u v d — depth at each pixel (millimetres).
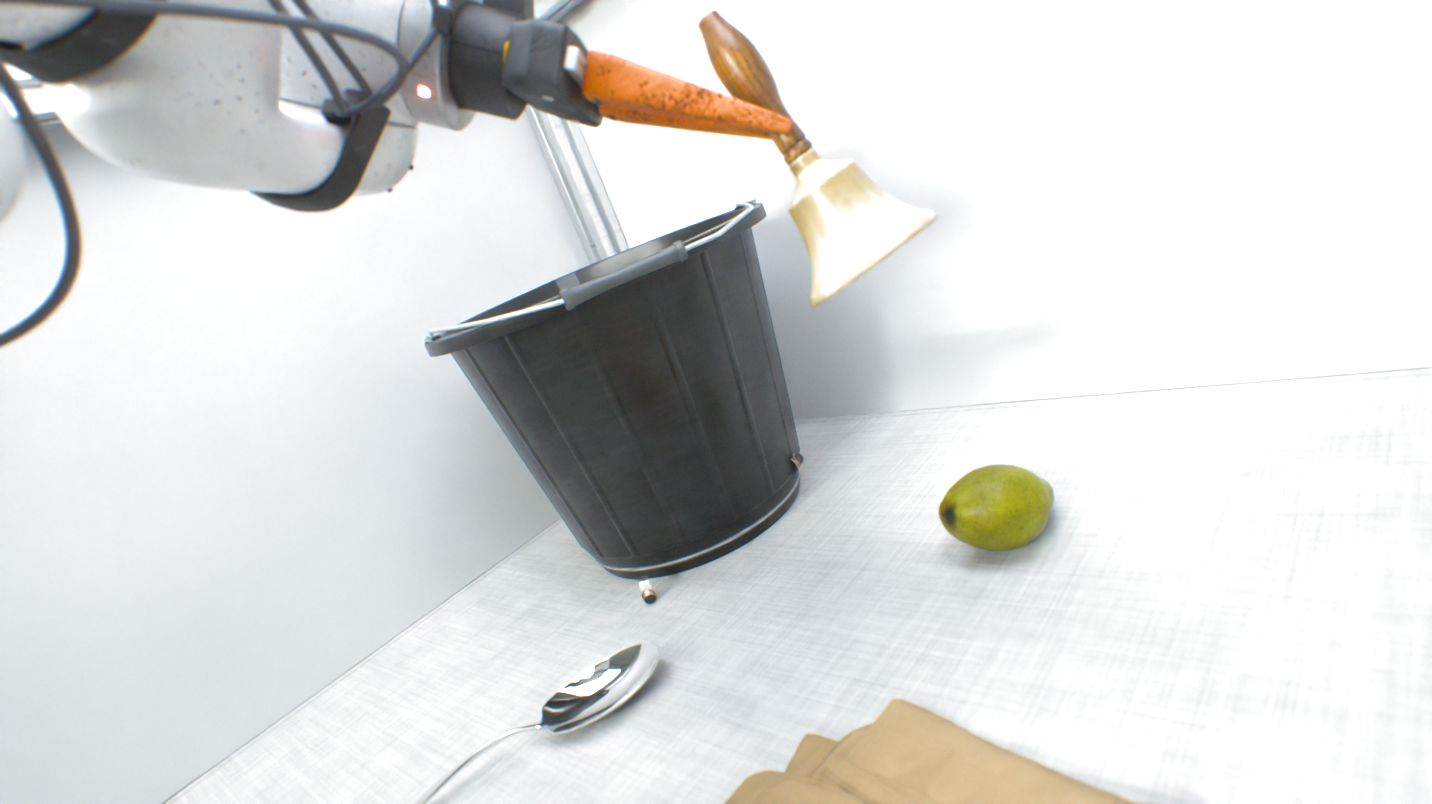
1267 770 319
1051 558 504
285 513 738
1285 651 369
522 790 490
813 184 402
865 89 708
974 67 640
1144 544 481
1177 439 579
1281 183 546
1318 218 542
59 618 621
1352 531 425
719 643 561
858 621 521
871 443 796
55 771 614
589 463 642
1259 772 319
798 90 751
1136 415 637
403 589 811
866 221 396
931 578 535
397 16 374
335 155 380
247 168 343
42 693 612
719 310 628
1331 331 567
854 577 573
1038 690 404
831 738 429
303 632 742
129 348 663
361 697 701
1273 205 555
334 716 686
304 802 575
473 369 648
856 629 513
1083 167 621
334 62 382
